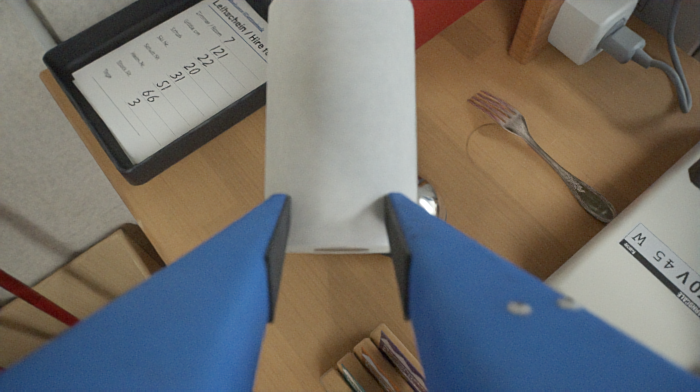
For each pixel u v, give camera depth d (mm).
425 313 91
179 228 522
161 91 584
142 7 614
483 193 529
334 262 503
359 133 156
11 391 62
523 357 69
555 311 81
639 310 422
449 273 97
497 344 72
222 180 543
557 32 559
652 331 415
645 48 600
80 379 65
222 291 90
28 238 804
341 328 476
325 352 468
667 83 579
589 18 519
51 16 578
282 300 489
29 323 905
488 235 510
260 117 575
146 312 82
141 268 865
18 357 958
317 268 501
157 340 74
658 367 66
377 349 444
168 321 79
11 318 863
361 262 502
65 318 787
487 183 533
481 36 614
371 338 450
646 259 439
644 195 470
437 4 567
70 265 871
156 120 568
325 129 156
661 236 448
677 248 443
